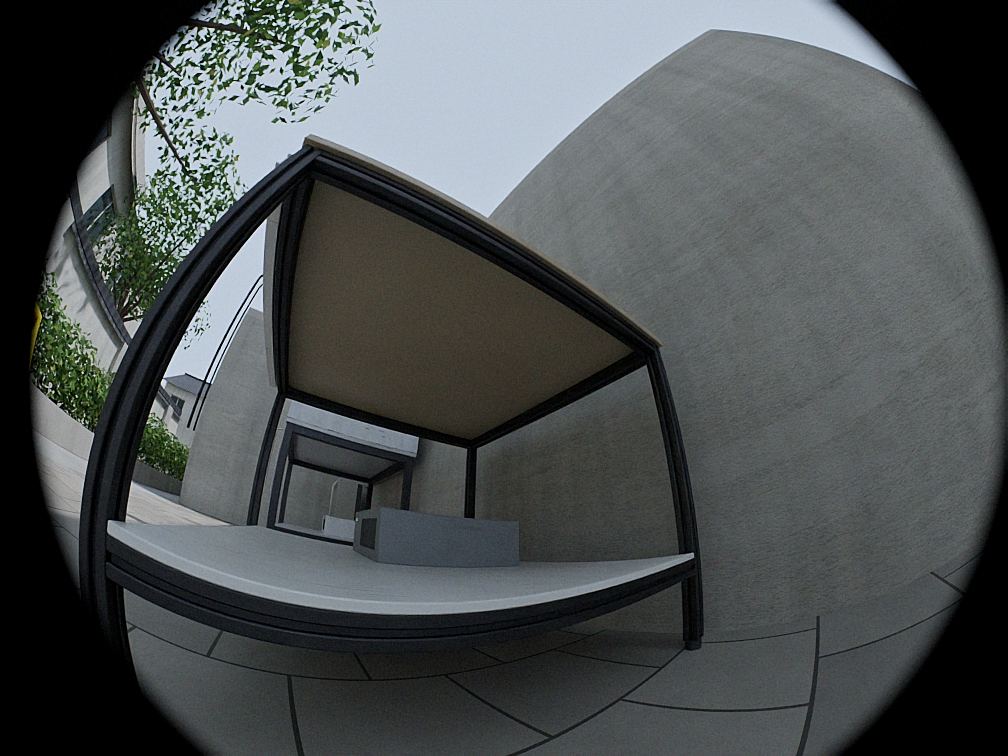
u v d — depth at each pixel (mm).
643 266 1074
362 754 123
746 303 709
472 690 349
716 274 811
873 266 386
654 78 1379
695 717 186
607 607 328
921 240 236
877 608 174
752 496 562
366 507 2601
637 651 487
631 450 890
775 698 146
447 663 464
